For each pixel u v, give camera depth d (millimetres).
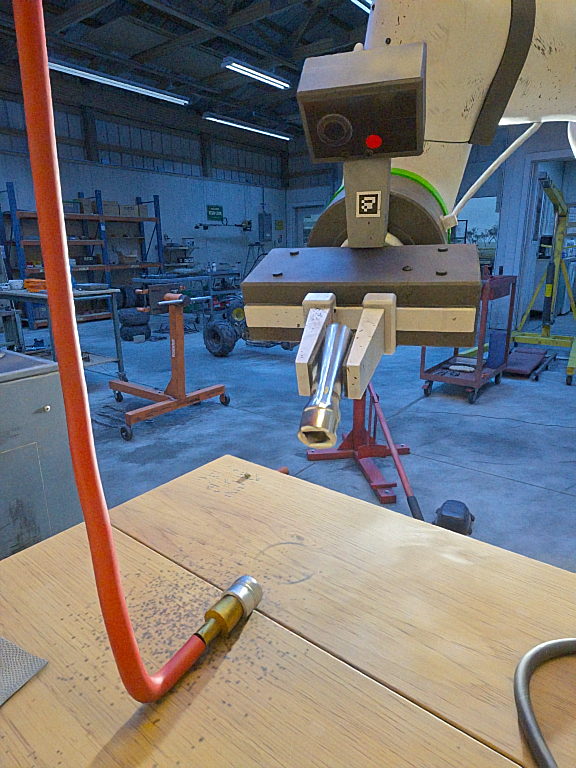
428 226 319
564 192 8205
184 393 3140
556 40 356
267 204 11258
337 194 373
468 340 266
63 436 653
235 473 661
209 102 9574
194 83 7443
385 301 250
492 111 374
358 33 6051
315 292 275
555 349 5161
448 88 351
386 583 441
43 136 278
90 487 305
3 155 6816
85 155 7924
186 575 456
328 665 355
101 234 7549
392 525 532
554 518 1991
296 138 11401
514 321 6265
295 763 288
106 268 7694
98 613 410
